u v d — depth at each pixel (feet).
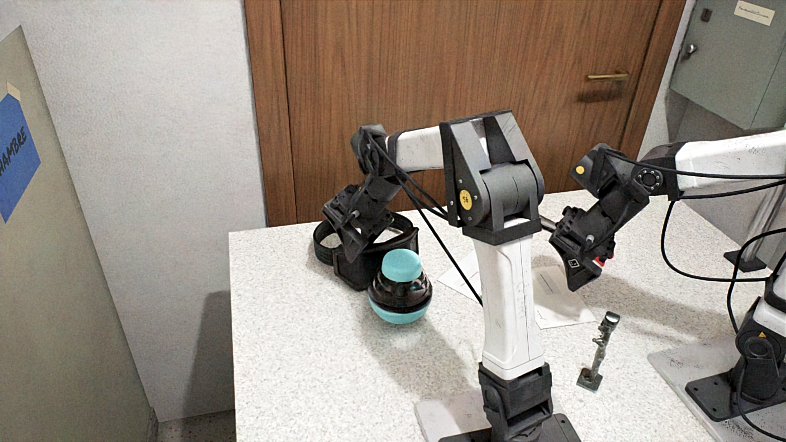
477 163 1.978
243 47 3.659
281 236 3.855
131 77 3.581
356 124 4.146
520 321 2.133
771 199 3.496
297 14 3.593
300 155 4.170
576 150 4.829
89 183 3.906
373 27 3.769
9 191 2.867
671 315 3.315
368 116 4.134
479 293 3.414
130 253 4.307
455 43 3.986
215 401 5.491
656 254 3.835
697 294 3.487
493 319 2.189
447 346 3.044
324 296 3.351
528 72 4.273
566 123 4.638
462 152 1.976
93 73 3.506
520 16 3.997
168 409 5.385
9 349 2.669
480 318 3.239
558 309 3.312
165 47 3.533
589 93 4.528
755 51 3.765
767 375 2.555
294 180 4.277
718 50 4.069
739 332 2.587
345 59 3.844
